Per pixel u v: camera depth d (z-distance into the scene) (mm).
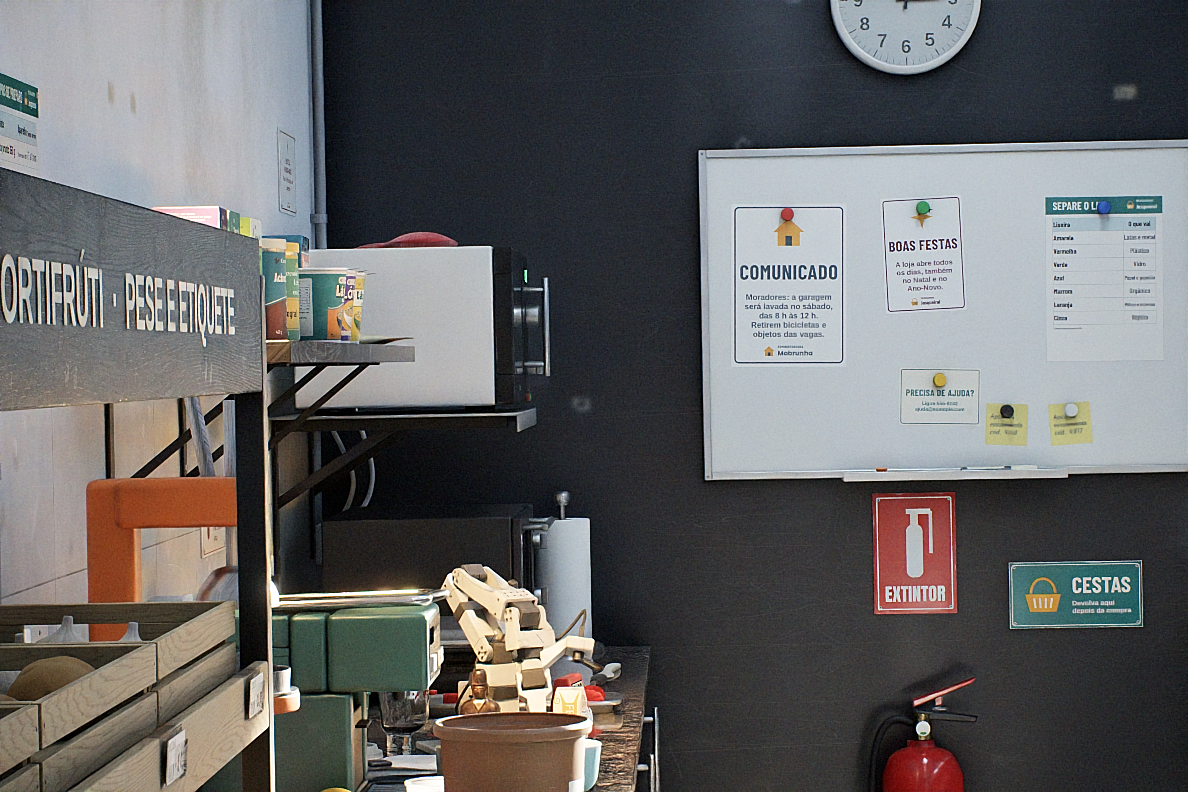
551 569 5337
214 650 2521
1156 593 5429
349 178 5464
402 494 5468
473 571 4013
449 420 4815
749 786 5455
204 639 2368
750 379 5432
